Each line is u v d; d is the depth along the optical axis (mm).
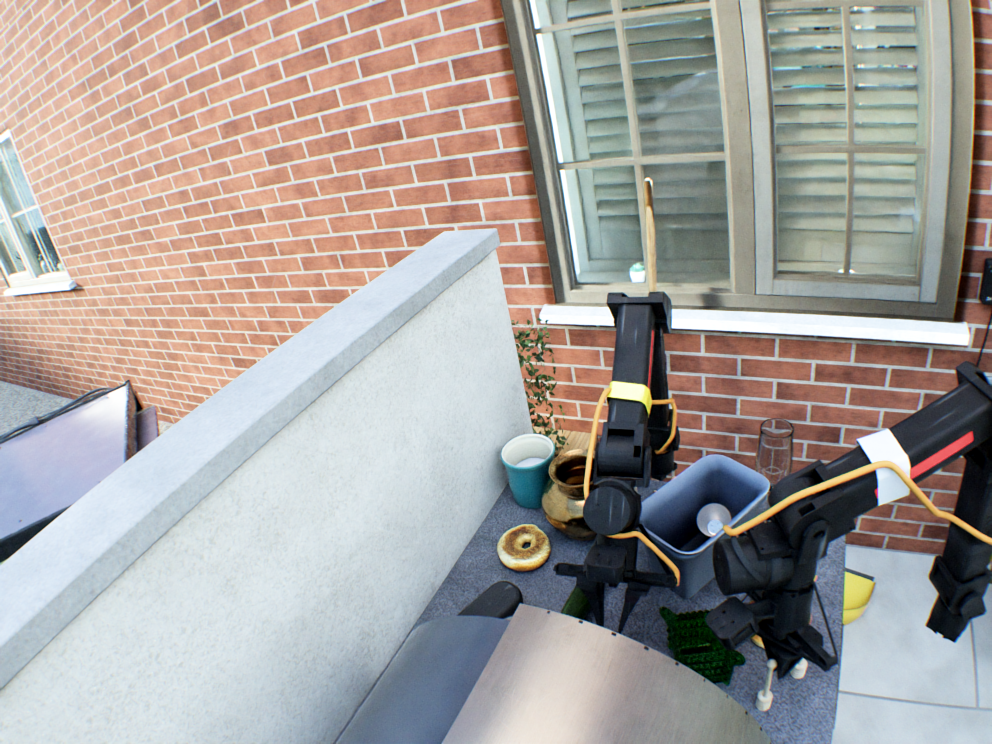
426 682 556
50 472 1332
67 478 1287
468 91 1653
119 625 497
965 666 1358
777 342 1638
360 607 825
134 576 513
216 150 2233
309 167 2070
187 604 568
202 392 3325
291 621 704
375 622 858
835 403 1645
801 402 1698
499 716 472
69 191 2922
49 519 1145
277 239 2347
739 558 583
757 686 719
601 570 701
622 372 827
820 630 764
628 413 803
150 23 2018
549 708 474
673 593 892
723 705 504
